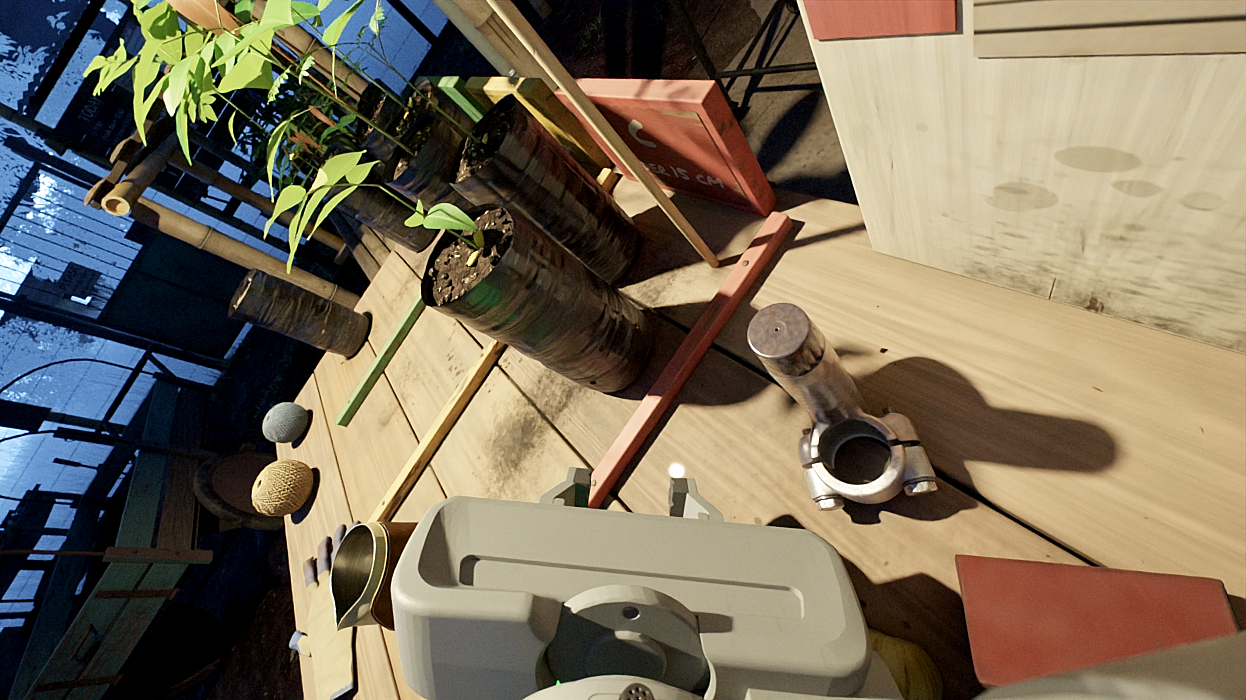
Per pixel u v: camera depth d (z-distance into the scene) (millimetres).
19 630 4577
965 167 204
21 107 3185
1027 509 227
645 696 111
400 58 5203
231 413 4092
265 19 295
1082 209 187
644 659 169
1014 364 251
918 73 177
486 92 558
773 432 317
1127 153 156
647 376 401
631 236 447
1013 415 243
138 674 2110
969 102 175
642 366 394
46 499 4217
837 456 287
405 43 5329
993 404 250
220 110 3845
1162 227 172
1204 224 162
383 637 487
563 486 254
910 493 237
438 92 517
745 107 1601
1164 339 220
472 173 353
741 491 315
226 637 2467
